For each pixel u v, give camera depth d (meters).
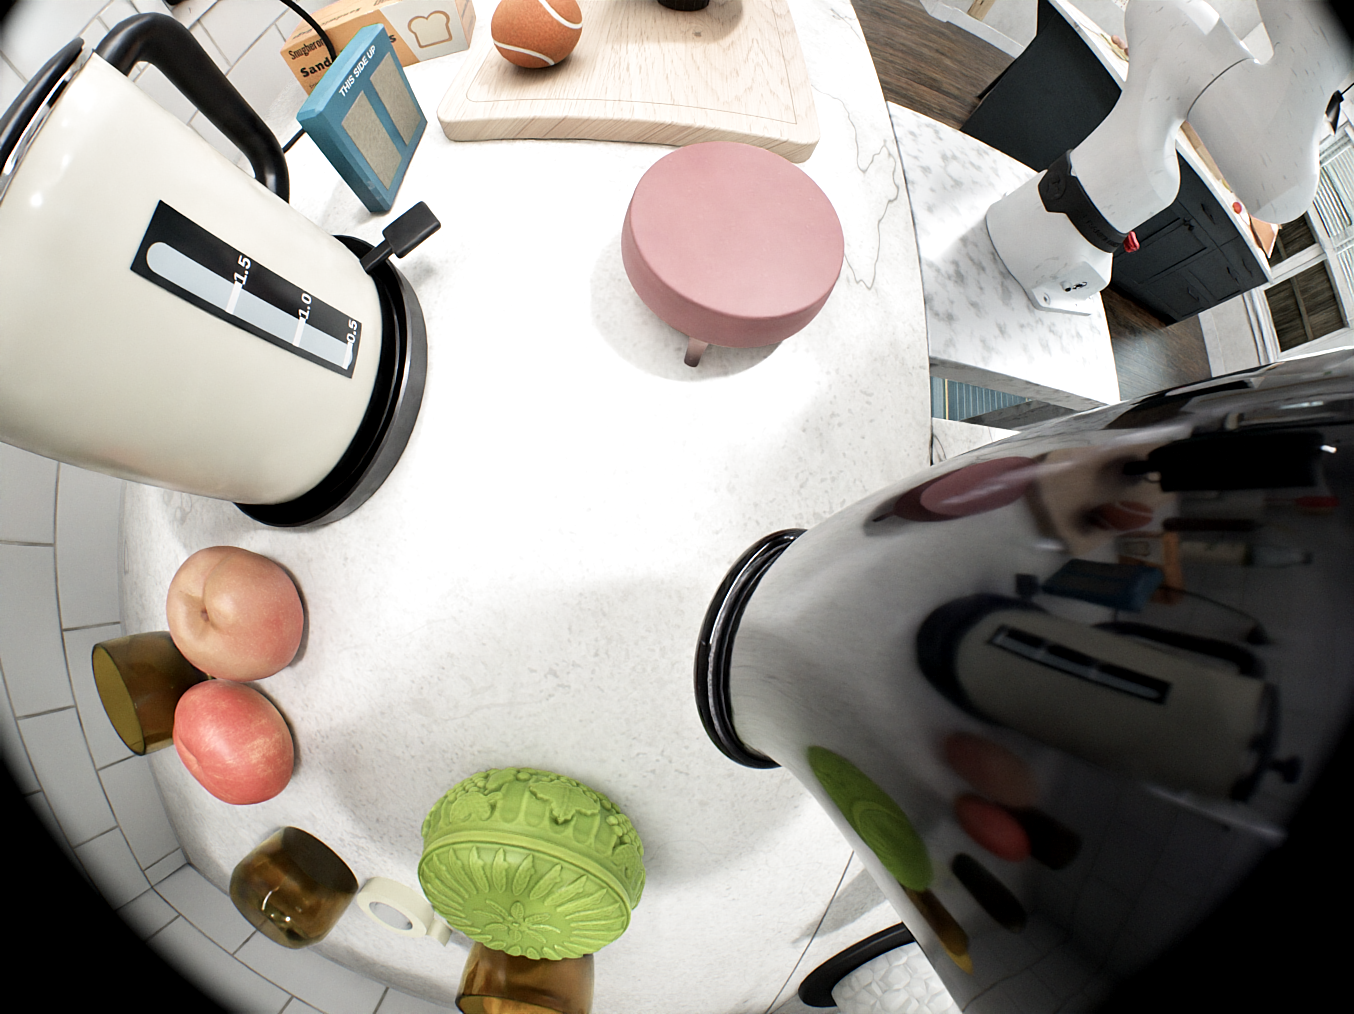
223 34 0.149
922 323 0.245
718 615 0.091
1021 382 0.370
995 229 0.397
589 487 0.204
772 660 0.056
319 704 0.154
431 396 0.207
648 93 0.245
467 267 0.226
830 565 0.052
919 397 0.232
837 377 0.230
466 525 0.193
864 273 0.249
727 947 0.126
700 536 0.203
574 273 0.231
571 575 0.193
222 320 0.086
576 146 0.254
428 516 0.192
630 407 0.215
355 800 0.137
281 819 0.115
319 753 0.143
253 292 0.097
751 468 0.213
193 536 0.164
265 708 0.129
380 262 0.183
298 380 0.125
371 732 0.155
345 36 0.212
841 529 0.057
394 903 0.100
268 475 0.126
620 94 0.243
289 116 0.251
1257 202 0.095
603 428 0.212
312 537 0.180
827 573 0.051
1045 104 0.988
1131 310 1.526
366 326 0.166
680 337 0.227
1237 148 0.092
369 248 0.201
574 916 0.084
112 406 0.051
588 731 0.172
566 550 0.196
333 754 0.145
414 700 0.165
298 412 0.129
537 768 0.163
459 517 0.194
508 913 0.080
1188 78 0.107
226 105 0.105
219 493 0.111
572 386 0.215
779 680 0.052
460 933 0.110
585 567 0.194
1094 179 0.252
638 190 0.183
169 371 0.069
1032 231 0.349
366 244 0.200
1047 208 0.319
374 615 0.175
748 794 0.168
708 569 0.199
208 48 0.142
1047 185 0.311
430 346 0.213
